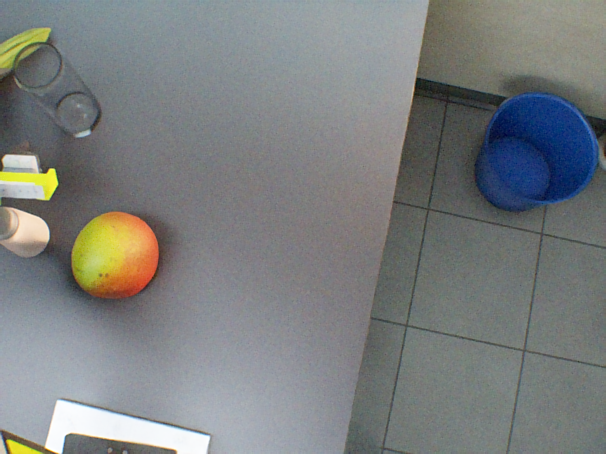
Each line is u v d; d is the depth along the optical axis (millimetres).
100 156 974
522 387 1712
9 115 987
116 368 913
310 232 951
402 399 1706
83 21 1018
